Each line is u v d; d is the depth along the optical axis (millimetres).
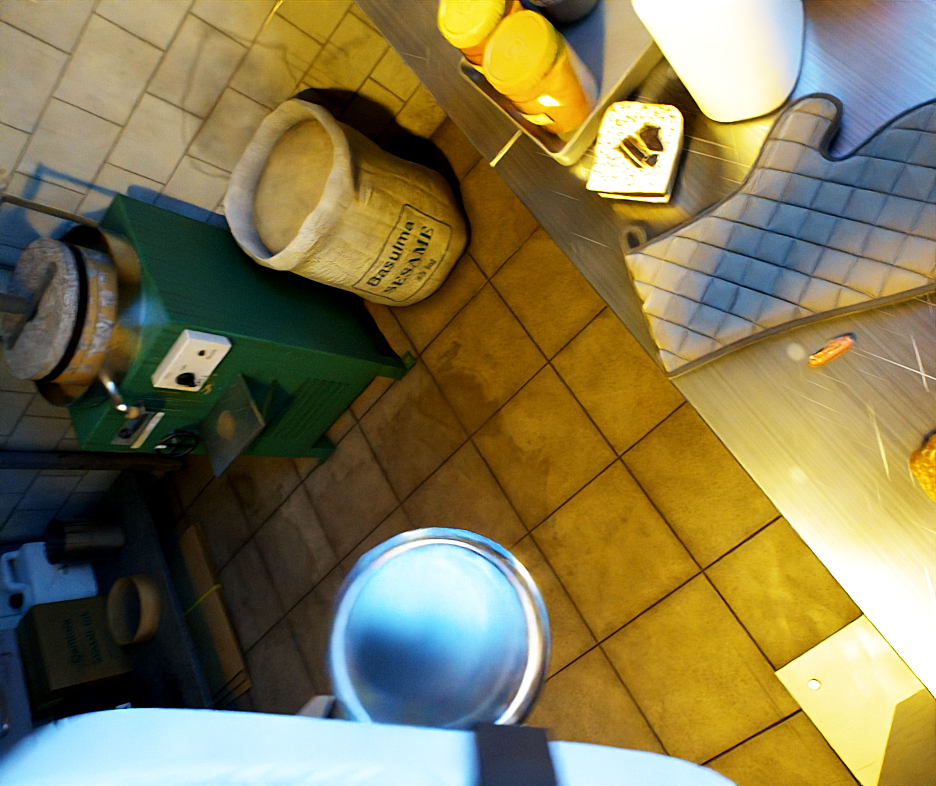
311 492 2127
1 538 2425
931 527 472
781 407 537
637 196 606
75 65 1378
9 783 67
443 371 1868
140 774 68
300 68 1622
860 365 507
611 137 604
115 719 77
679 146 586
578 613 1560
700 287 557
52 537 2306
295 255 1513
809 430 523
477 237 1847
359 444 2026
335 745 75
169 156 1628
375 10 870
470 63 680
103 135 1512
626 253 612
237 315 1523
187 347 1381
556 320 1676
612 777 75
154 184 1664
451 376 1849
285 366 1640
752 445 547
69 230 1513
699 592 1407
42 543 2398
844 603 1253
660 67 628
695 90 541
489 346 1786
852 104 530
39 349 1367
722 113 567
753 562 1352
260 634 2198
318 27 1566
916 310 490
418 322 1940
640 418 1522
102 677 2172
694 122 604
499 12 621
